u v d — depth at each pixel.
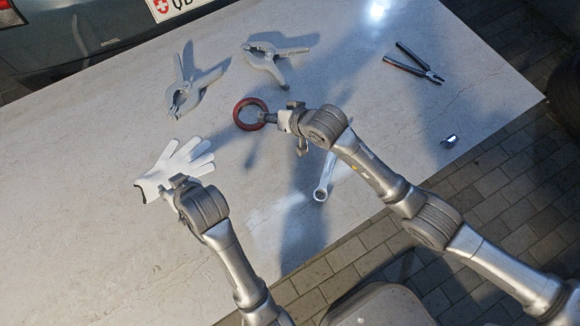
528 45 1.933
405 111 0.877
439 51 0.961
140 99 0.888
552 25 2.000
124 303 0.683
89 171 0.803
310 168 0.809
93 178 0.795
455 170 1.608
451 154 0.826
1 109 0.874
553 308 0.485
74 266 0.712
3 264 0.713
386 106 0.883
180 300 0.686
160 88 0.903
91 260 0.717
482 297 1.373
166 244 0.732
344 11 1.024
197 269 0.711
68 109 0.875
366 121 0.863
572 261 1.433
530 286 0.506
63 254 0.722
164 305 0.682
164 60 0.943
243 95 0.895
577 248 1.456
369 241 1.465
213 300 0.686
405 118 0.868
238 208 0.767
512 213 1.520
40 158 0.816
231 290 0.694
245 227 0.749
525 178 1.590
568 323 0.464
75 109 0.875
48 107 0.877
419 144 0.837
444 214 0.584
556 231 1.489
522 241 1.468
